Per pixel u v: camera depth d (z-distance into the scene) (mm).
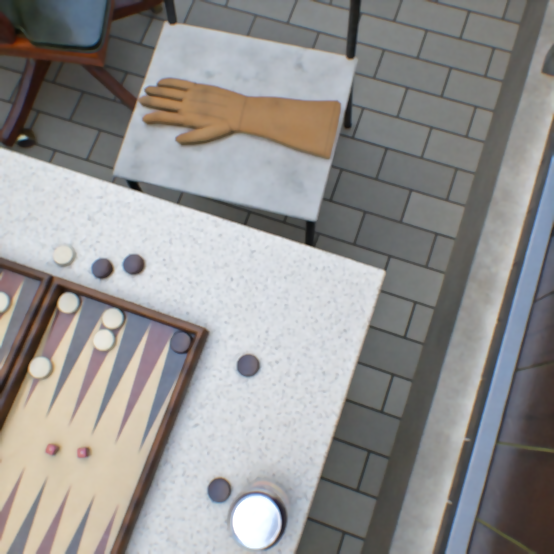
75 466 753
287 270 811
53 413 771
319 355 780
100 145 1694
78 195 854
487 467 876
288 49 1229
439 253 1565
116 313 793
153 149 1188
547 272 914
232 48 1236
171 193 1647
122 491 743
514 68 1524
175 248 827
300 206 1143
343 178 1631
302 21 1760
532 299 934
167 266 821
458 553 850
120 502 740
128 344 789
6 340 798
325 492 1434
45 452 749
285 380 775
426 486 1098
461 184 1609
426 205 1600
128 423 763
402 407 1474
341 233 1593
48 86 1750
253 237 825
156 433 741
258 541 625
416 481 1101
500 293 1180
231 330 795
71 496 745
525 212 1218
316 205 1141
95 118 1716
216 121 1168
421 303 1535
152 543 734
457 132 1648
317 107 1171
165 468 755
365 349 1514
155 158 1183
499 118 1495
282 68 1218
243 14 1777
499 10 1735
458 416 1126
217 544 730
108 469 750
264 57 1227
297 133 1161
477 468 877
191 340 779
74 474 751
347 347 781
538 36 1320
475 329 1165
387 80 1698
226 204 1630
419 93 1683
